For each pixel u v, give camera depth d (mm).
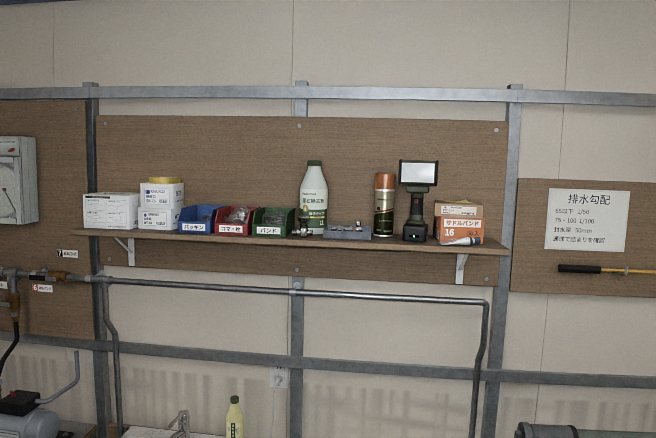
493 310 1530
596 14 1410
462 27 1461
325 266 1545
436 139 1456
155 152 1565
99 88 1557
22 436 1444
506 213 1471
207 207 1553
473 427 1525
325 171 1507
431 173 1344
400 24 1482
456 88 1427
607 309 1513
